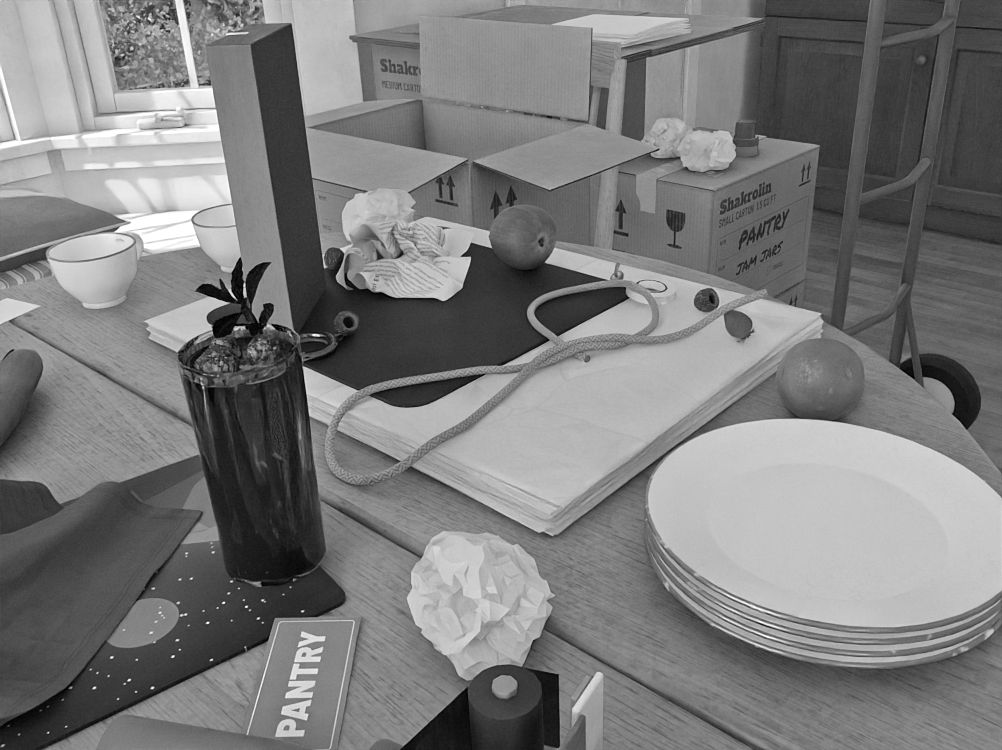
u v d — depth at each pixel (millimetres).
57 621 568
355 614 572
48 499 669
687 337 840
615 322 874
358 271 940
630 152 1541
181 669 533
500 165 1452
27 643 551
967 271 3006
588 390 761
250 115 772
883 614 498
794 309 883
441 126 1887
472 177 1469
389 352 829
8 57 2190
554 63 1661
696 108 3447
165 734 441
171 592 592
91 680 528
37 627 562
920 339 2594
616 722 491
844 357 708
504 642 509
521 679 444
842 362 705
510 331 857
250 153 786
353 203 1142
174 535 642
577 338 847
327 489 691
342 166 1501
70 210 1962
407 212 1156
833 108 3422
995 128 3091
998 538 546
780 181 1978
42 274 1890
